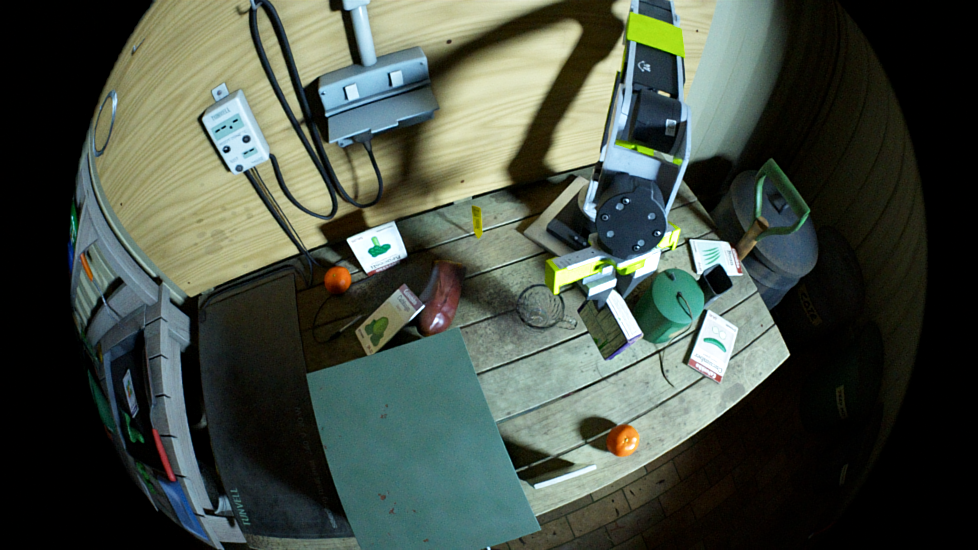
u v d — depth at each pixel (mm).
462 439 394
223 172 430
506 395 559
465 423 404
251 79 343
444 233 716
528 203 755
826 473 785
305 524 414
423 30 401
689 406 537
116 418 295
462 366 441
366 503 344
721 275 548
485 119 573
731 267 671
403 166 593
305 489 452
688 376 565
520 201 757
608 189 301
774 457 1060
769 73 782
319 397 412
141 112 240
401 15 371
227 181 447
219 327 594
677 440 507
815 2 439
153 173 338
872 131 676
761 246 792
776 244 773
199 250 518
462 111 543
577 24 464
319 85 379
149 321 485
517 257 689
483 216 737
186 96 293
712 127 950
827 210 1224
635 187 273
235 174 418
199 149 373
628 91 290
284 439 495
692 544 913
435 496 356
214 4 211
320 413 401
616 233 303
